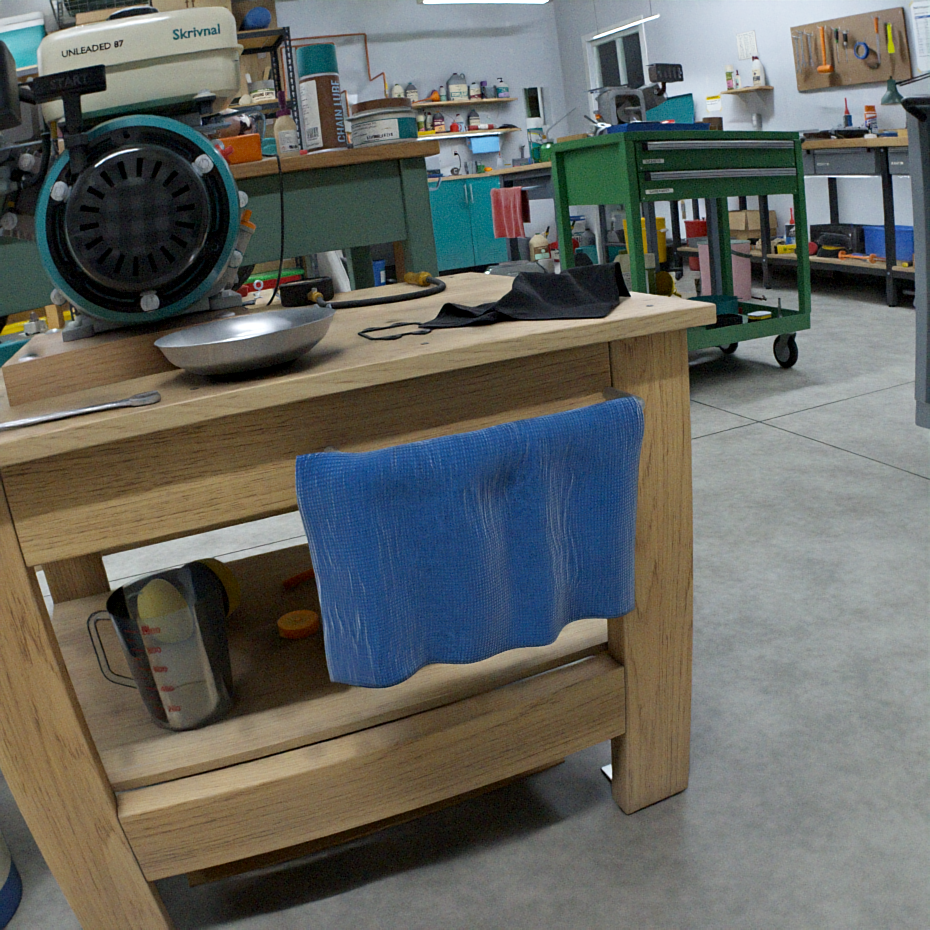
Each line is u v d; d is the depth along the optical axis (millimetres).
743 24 5298
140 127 672
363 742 775
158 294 715
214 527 1377
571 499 695
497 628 684
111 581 1749
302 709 818
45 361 695
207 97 720
